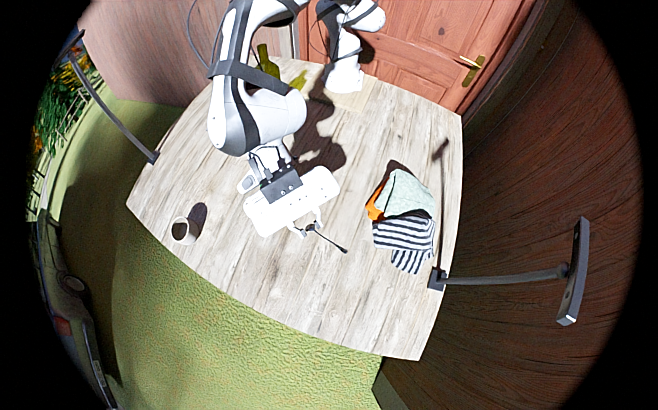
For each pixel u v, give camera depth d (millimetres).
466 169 1055
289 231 539
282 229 540
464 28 510
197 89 1383
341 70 644
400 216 527
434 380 511
